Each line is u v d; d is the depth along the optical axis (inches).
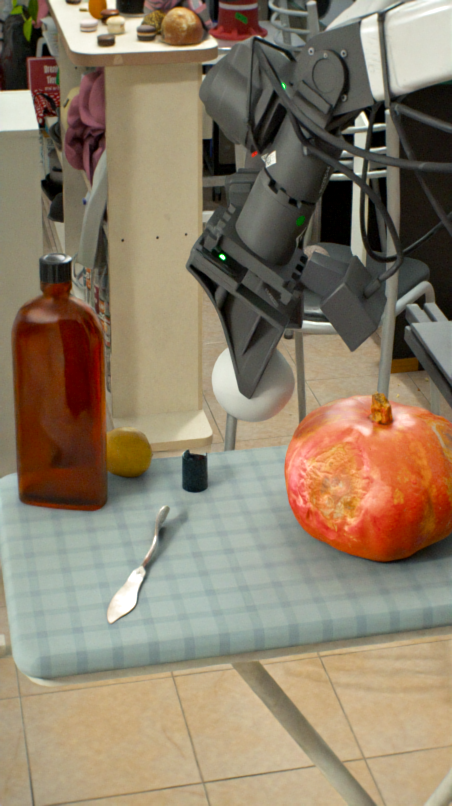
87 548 53.95
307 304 125.12
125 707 108.34
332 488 51.93
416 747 104.47
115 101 132.70
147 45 128.10
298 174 48.17
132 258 137.76
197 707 108.44
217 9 210.07
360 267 50.71
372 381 160.96
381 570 52.75
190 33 127.77
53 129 187.40
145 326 140.20
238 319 49.93
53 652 48.09
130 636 48.89
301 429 54.33
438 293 161.13
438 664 113.56
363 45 45.56
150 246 137.79
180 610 50.31
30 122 125.33
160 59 126.46
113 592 51.30
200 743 104.67
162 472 59.33
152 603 50.69
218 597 51.07
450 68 44.78
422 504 51.47
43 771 101.75
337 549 53.02
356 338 49.33
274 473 59.33
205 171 232.80
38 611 50.18
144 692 110.01
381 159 42.62
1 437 131.39
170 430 140.10
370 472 51.40
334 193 186.89
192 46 127.85
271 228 49.00
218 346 169.38
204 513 56.36
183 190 136.80
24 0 221.51
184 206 137.32
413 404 155.76
